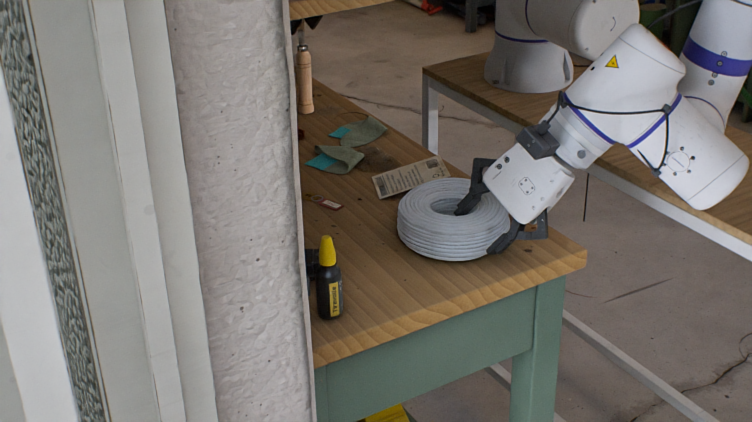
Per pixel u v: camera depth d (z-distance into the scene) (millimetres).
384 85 4397
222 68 910
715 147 1255
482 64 2227
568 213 3267
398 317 1273
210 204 962
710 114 1299
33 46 792
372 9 5492
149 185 872
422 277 1360
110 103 821
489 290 1341
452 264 1389
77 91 817
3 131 752
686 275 2902
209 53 897
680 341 2606
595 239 3106
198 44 887
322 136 1811
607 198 3358
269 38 924
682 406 2176
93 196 864
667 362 2525
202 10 876
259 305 1048
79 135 834
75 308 986
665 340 2612
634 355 2555
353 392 1316
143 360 964
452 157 3689
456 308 1320
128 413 981
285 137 978
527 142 1247
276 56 935
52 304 833
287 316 1076
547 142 1247
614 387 2438
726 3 1289
